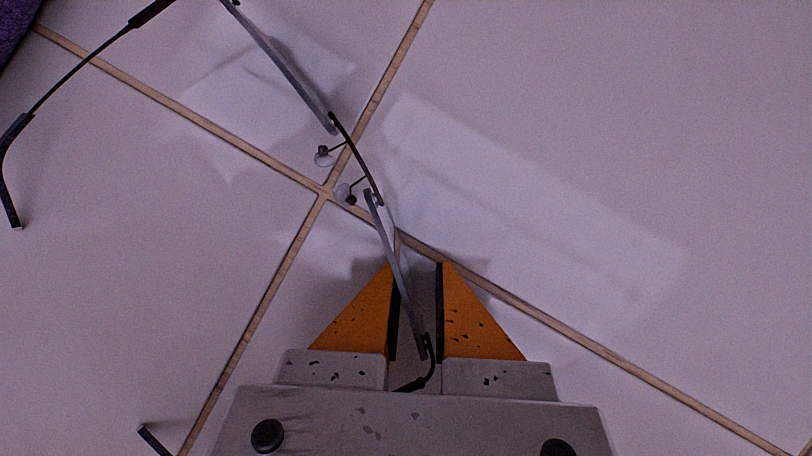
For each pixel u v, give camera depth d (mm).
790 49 139
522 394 95
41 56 160
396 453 76
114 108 160
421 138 151
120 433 173
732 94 141
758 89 141
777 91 140
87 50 159
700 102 142
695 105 143
